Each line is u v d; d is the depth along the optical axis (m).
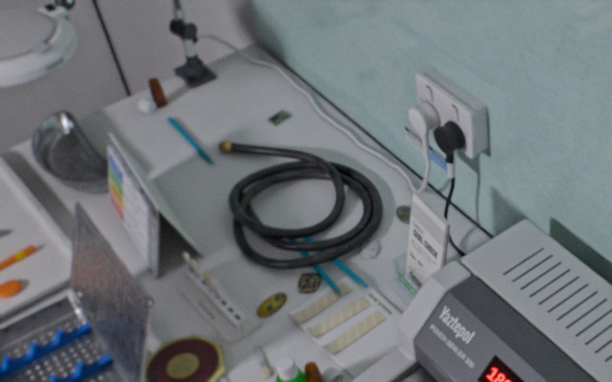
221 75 1.638
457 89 1.233
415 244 1.260
